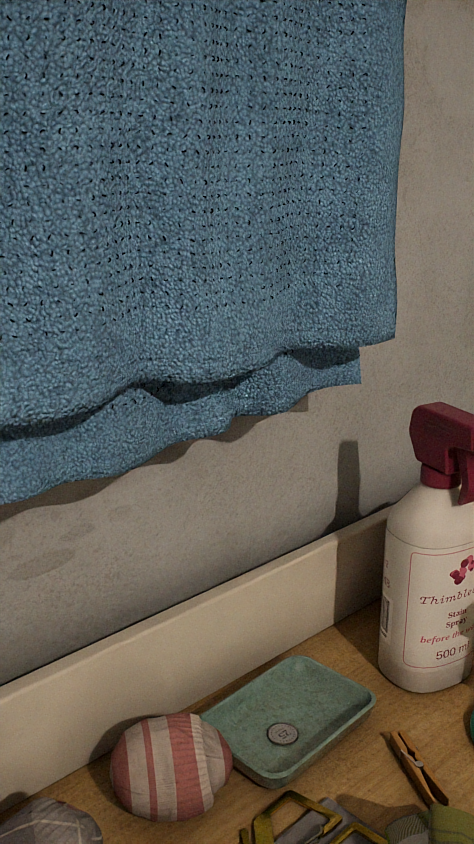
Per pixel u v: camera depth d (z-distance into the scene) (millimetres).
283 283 526
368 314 566
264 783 576
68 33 368
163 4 408
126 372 457
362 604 803
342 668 716
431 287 813
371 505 838
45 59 365
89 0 374
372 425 804
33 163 376
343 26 494
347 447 786
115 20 392
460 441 609
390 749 622
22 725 557
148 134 423
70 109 377
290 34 467
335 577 761
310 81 495
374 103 514
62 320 406
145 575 651
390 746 625
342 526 813
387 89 516
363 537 775
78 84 377
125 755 545
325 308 555
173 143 428
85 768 605
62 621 606
